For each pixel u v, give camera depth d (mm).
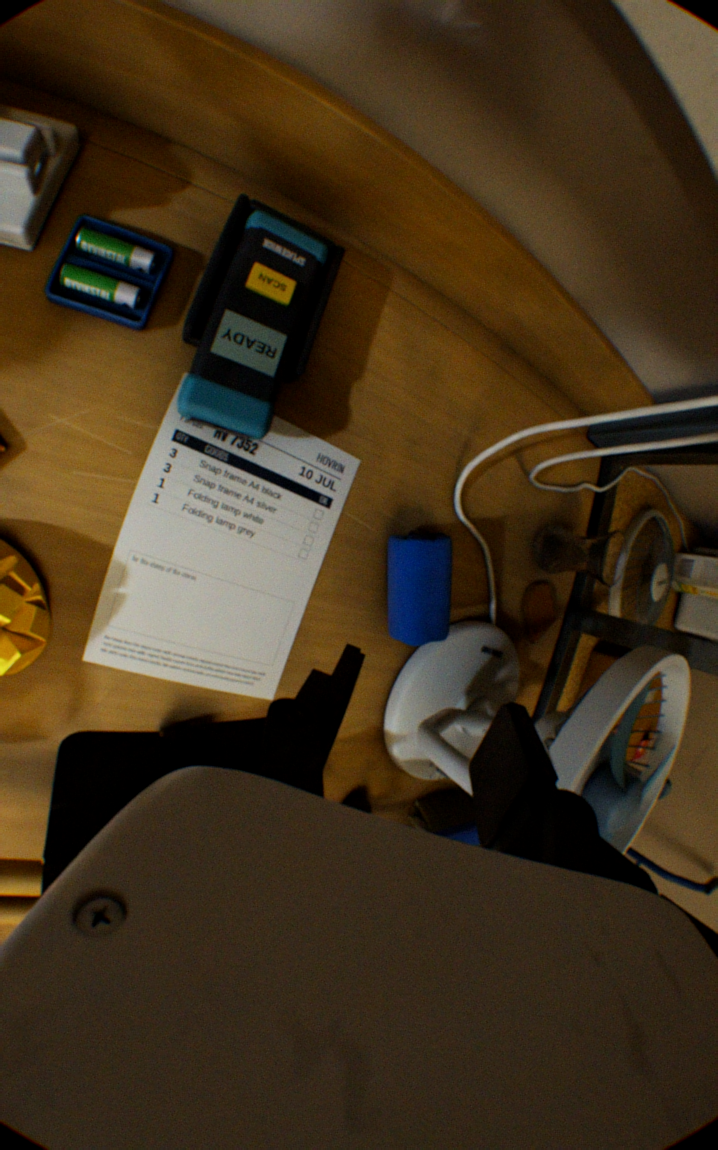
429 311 312
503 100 149
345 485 304
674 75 60
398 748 356
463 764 207
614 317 301
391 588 308
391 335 299
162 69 134
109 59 123
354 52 138
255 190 224
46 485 205
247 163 205
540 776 85
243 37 132
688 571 647
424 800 417
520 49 117
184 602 260
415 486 337
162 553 248
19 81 126
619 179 172
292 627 303
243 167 209
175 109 162
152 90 147
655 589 562
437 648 356
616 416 231
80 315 194
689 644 368
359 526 317
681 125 122
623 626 442
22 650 193
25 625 193
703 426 326
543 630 452
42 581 213
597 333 298
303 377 272
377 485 318
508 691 417
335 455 295
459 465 357
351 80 156
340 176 207
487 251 246
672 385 359
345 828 50
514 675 420
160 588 251
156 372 224
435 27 116
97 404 211
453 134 181
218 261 202
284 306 222
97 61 123
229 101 157
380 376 302
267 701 305
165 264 202
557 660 518
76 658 230
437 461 344
